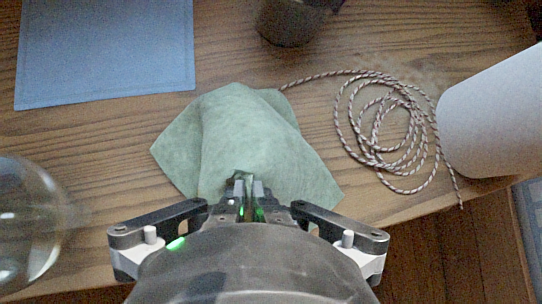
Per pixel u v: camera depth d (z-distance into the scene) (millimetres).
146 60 282
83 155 261
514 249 694
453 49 346
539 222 656
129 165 267
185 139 271
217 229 71
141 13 288
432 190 310
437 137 314
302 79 300
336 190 288
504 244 725
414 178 309
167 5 294
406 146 312
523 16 381
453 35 350
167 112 280
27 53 263
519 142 220
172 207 145
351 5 329
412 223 1023
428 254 1017
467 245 875
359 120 303
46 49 267
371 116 311
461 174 320
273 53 304
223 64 295
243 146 213
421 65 332
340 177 296
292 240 67
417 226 1025
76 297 820
